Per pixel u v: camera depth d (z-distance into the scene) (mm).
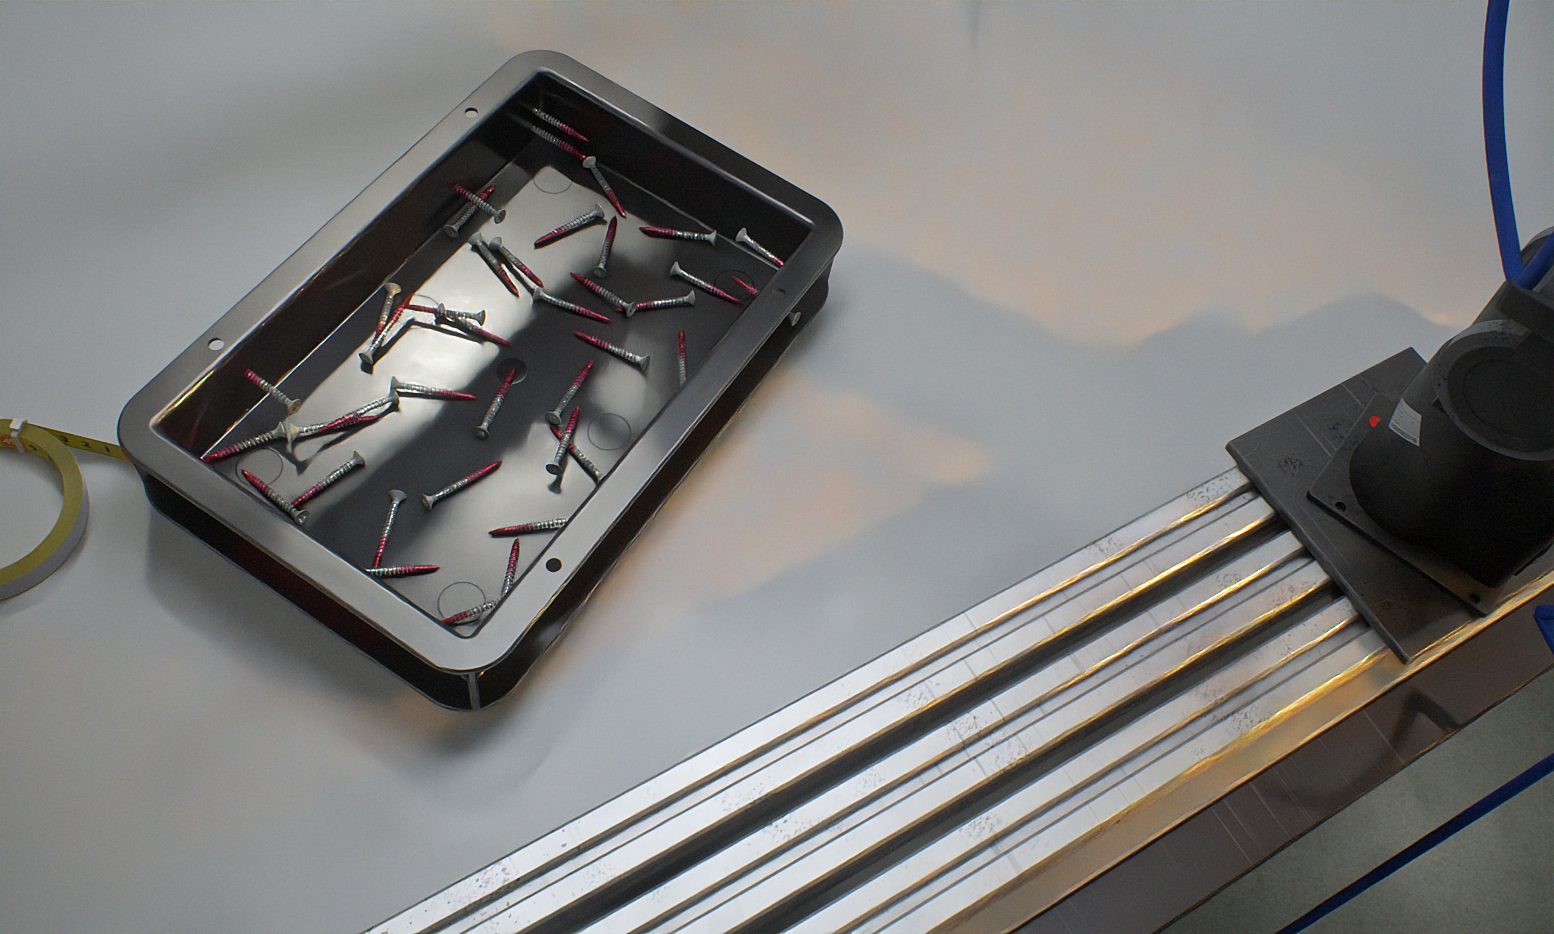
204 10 830
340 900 587
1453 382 603
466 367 708
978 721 628
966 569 701
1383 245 846
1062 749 654
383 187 706
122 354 706
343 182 777
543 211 764
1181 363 783
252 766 611
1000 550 709
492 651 589
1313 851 1579
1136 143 865
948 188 828
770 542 696
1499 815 1627
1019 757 622
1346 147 885
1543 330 558
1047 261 809
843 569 693
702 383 669
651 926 571
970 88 872
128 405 627
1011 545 711
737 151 823
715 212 761
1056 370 770
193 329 718
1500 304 566
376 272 719
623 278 748
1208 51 915
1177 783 645
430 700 620
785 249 750
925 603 689
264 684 629
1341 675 662
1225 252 828
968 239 810
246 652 636
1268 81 907
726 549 691
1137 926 624
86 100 785
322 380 694
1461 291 835
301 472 668
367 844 600
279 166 778
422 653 585
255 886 586
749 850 587
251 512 608
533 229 757
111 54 804
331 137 792
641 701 646
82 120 778
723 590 679
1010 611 658
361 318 716
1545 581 738
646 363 719
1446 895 1571
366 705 630
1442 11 963
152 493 653
